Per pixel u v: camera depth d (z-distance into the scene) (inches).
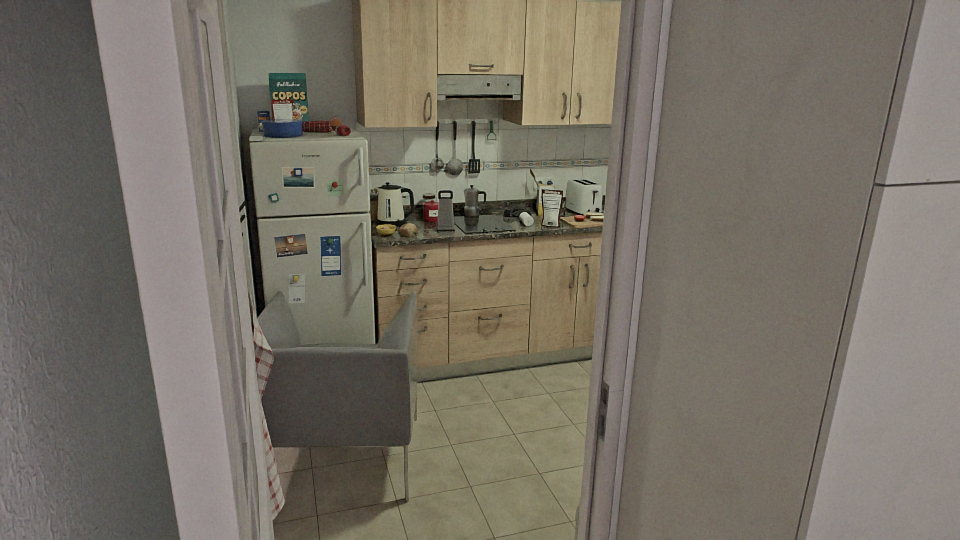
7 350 16.18
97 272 24.46
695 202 50.11
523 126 157.76
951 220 36.78
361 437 102.79
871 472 41.89
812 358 40.09
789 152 40.52
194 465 15.36
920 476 43.68
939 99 33.65
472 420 132.82
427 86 135.03
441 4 130.72
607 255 58.55
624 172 55.39
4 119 17.19
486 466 118.04
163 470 33.05
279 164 119.16
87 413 21.91
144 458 29.28
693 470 53.31
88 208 24.01
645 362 59.19
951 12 32.10
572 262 147.99
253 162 117.67
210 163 28.28
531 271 145.44
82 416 21.37
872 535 44.14
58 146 21.28
